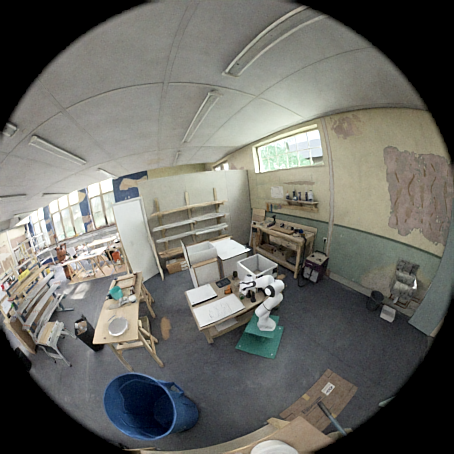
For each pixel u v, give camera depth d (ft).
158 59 1.406
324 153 5.862
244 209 14.136
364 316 3.486
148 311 6.810
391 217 3.104
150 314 6.584
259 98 4.196
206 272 6.614
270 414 1.317
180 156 12.295
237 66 2.108
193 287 9.055
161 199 10.481
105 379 1.903
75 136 2.883
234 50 1.474
